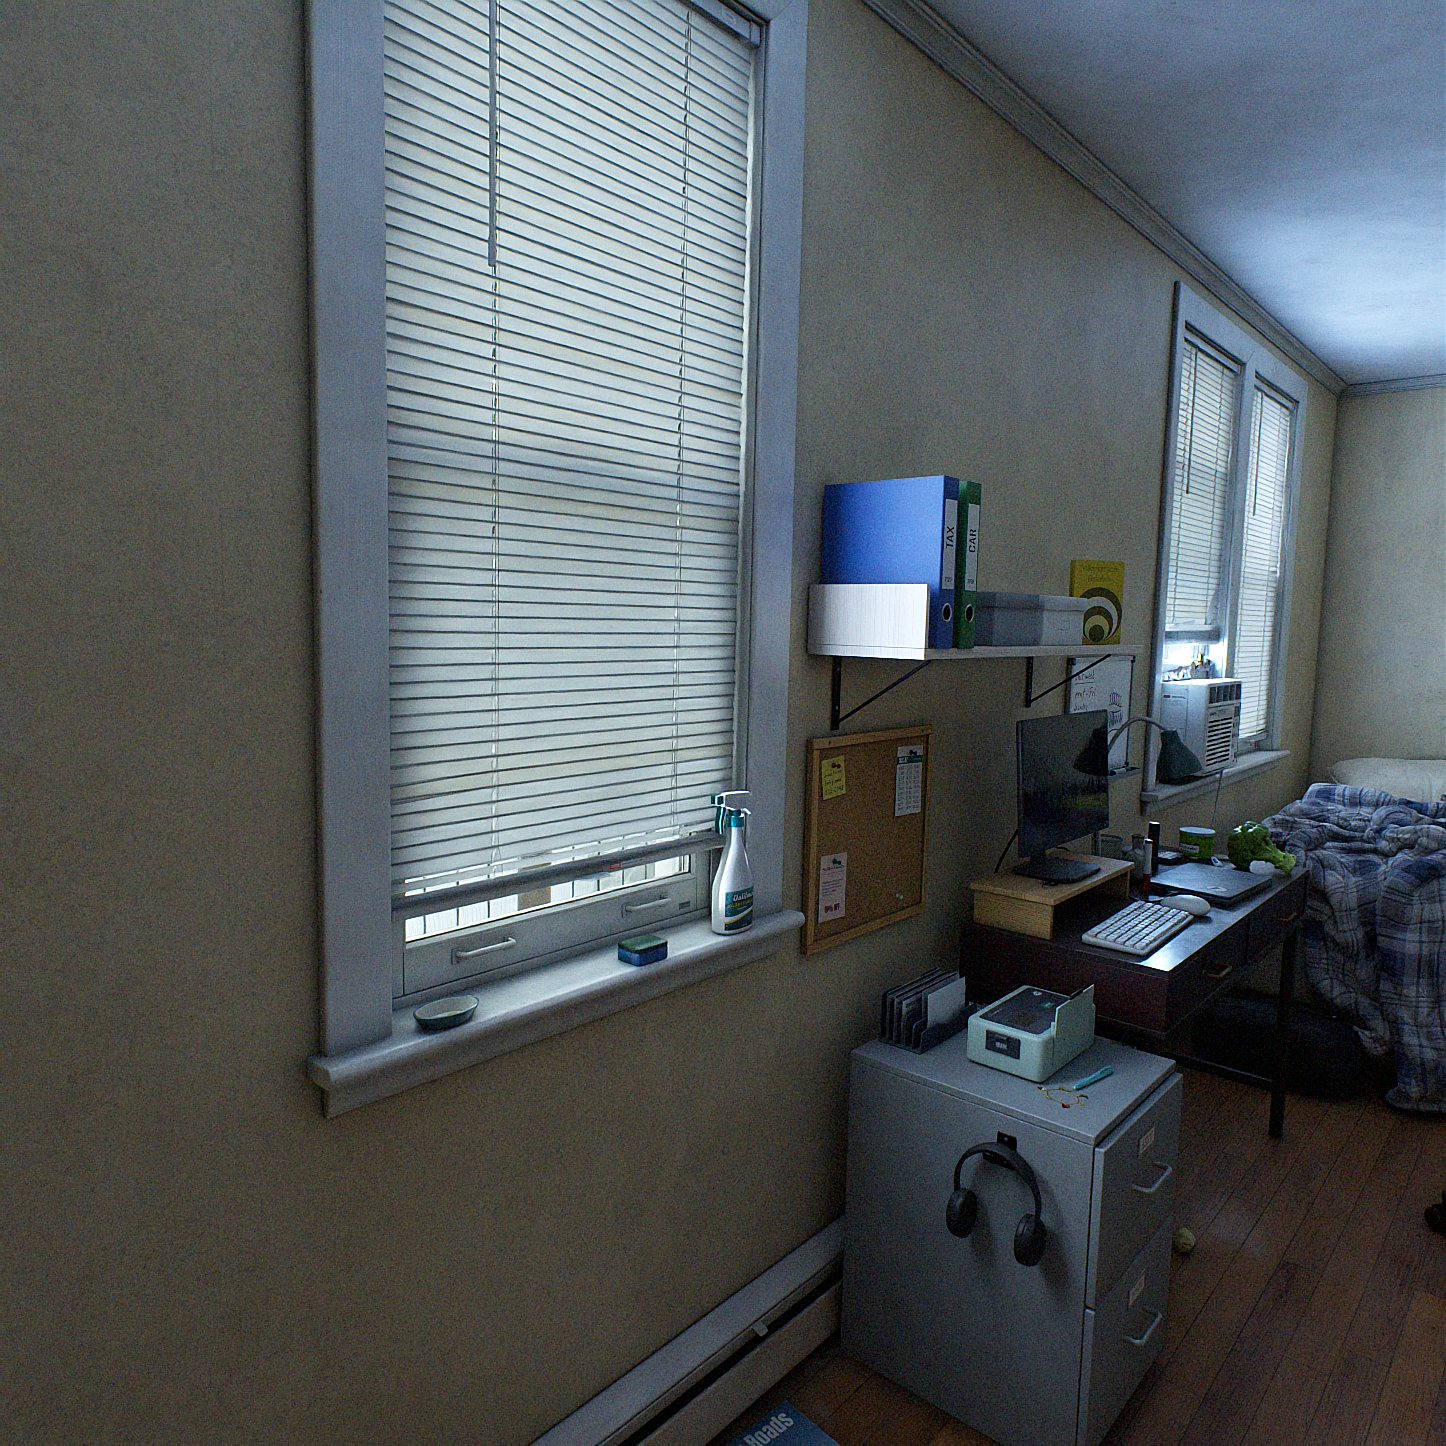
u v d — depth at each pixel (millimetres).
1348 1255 2420
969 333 2286
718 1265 1881
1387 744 4959
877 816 2141
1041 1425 1784
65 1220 1054
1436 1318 2204
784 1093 1993
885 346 2041
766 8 1679
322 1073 1211
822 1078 2089
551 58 1416
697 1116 1800
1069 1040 1942
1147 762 3359
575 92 1453
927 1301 1923
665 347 1622
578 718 1548
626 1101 1663
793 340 1794
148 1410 1133
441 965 1444
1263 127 2428
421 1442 1412
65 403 995
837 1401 1932
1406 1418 1922
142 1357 1123
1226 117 2384
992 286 2347
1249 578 4197
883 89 1967
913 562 1802
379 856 1273
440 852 1388
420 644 1338
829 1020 2091
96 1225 1077
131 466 1043
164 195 1046
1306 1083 3239
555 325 1460
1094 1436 1761
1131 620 3176
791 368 1796
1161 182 2741
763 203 1726
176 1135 1131
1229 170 2660
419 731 1344
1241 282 3517
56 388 989
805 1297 2072
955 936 2473
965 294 2259
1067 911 2421
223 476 1112
